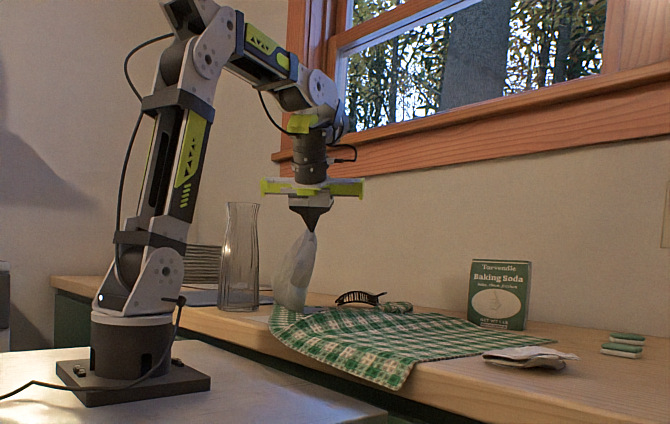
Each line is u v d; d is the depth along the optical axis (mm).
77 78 1679
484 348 566
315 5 1467
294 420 436
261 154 1664
